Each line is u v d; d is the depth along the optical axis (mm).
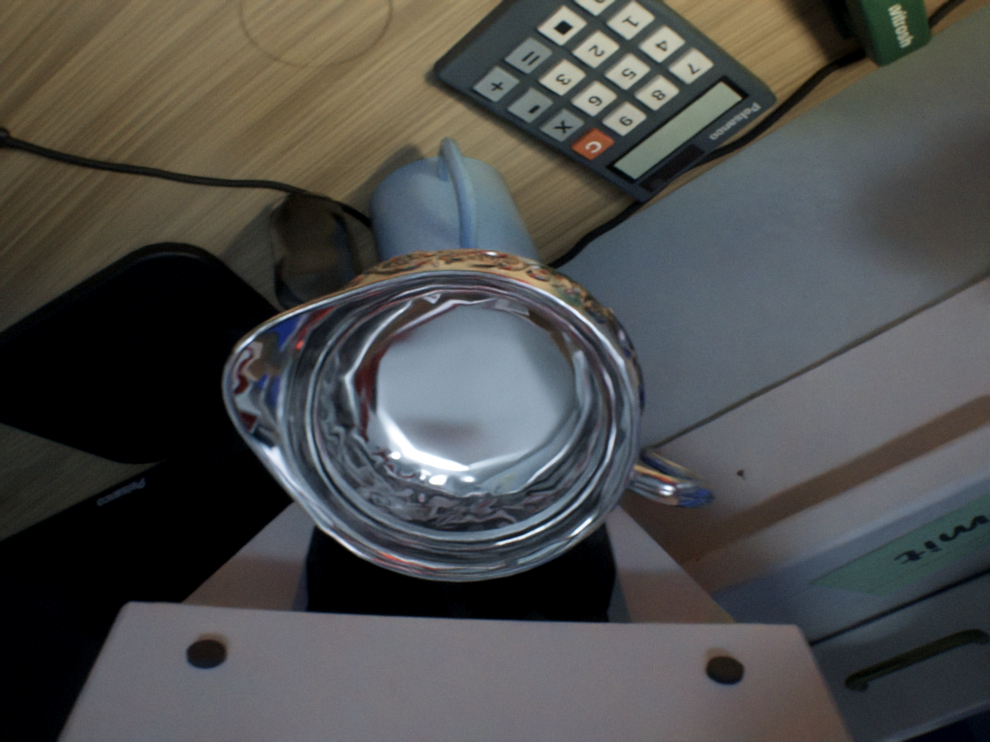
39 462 660
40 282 515
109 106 430
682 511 481
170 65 420
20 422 598
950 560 450
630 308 576
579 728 138
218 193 491
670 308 558
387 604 409
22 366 553
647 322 564
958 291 455
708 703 145
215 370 596
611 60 454
